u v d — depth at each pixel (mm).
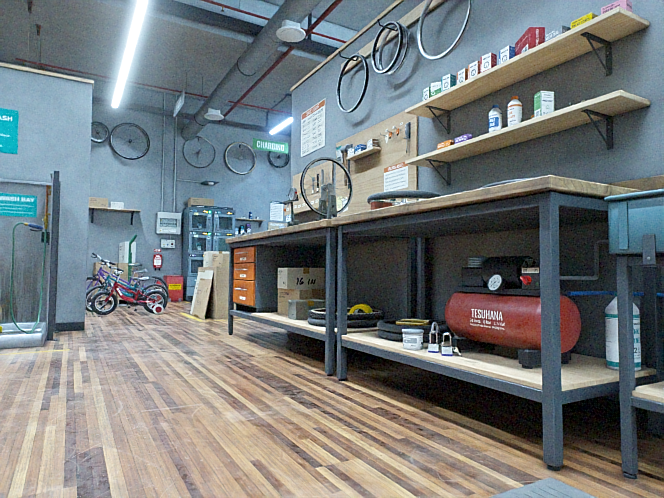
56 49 7255
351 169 3543
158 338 3875
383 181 3172
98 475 1294
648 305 1662
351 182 3365
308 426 1705
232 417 1803
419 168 2869
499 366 1644
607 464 1400
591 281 1904
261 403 1995
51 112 4315
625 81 1815
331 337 2530
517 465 1382
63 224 4326
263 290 3690
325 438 1584
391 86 3153
